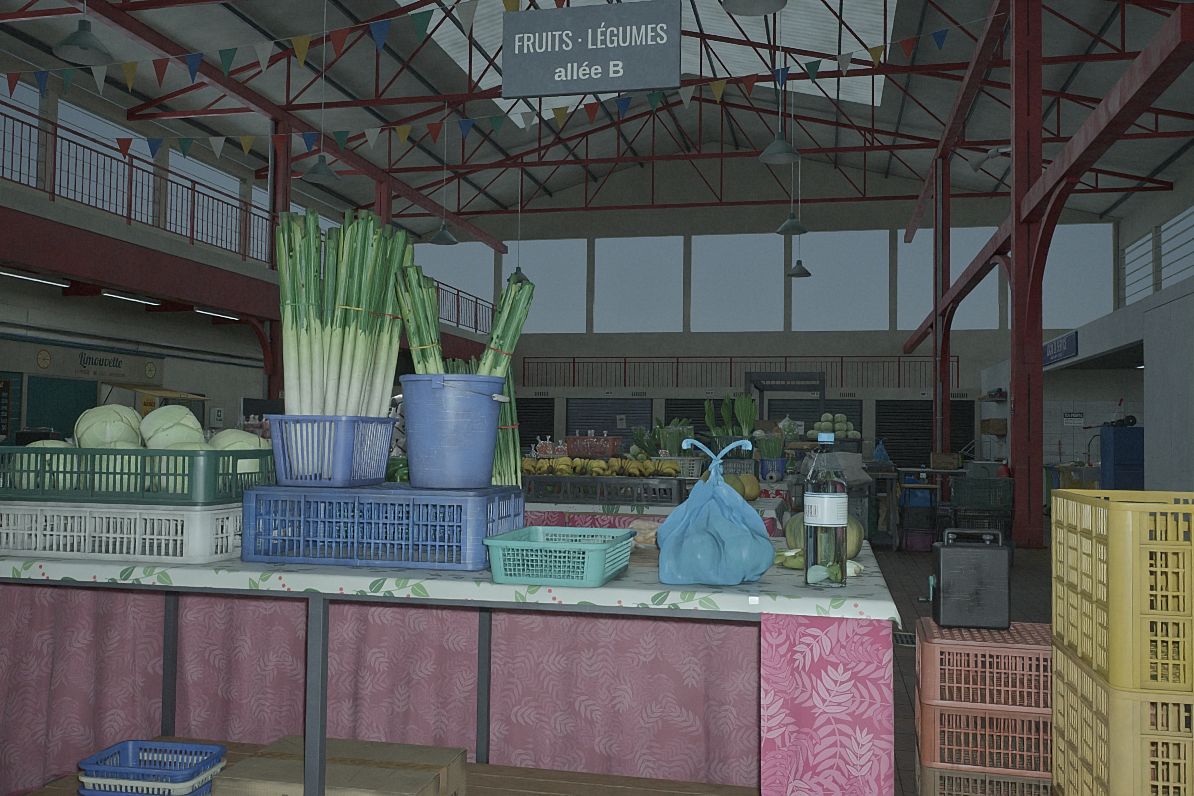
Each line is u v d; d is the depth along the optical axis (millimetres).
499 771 3273
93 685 3544
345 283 2478
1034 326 12038
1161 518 2527
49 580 2416
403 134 14160
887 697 1962
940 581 2979
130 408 2697
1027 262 12255
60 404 15617
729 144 31997
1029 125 12311
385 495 2368
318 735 2251
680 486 4812
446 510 2347
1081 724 2276
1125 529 2010
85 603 3523
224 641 3673
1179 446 10047
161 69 10169
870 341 30833
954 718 2789
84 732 3524
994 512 10267
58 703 3470
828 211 31256
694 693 3316
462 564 2325
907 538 12088
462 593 2148
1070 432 19121
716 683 3278
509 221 33466
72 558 2438
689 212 32186
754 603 2017
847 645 1980
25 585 3264
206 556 2390
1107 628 2077
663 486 5035
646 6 3498
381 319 2678
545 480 4946
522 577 2115
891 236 30822
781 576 2305
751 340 31607
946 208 21447
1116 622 2016
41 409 15239
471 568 2323
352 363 2497
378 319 2703
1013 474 12317
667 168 32395
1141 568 2004
